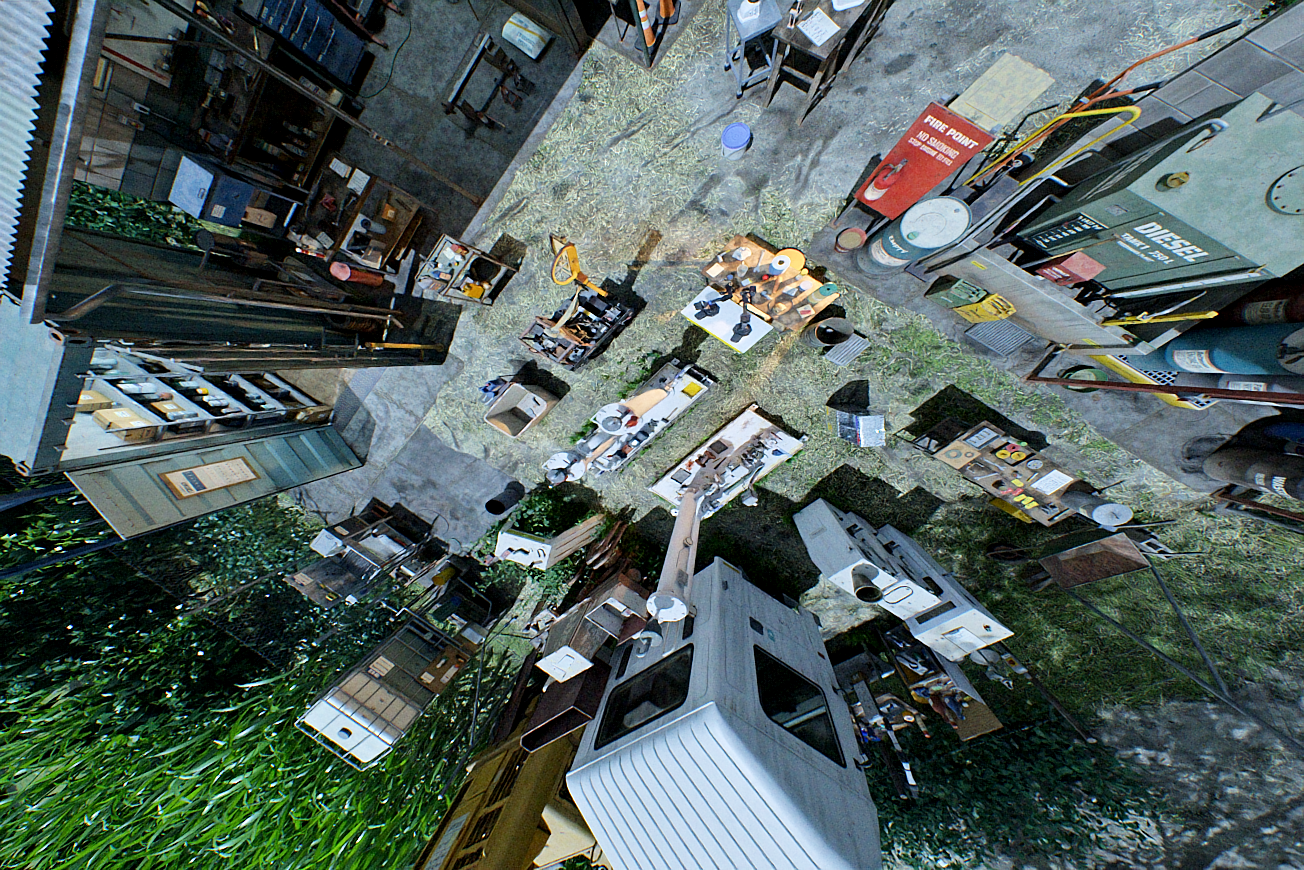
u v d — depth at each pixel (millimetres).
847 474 4130
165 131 3573
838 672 4491
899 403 3829
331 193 3573
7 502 3117
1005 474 3077
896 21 3076
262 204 4589
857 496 4168
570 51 3595
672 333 4115
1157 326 2868
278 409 4802
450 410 4977
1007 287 3038
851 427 3397
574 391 4538
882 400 3858
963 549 4087
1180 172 1897
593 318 3524
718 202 3688
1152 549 3375
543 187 3988
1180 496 3546
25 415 2906
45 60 1668
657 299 4052
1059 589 3988
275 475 4550
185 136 3684
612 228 3954
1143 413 3430
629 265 4018
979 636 2774
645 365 4272
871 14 2754
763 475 4109
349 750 3840
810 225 3580
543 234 4118
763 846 2074
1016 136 3112
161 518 3563
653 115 3606
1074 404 3521
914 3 3026
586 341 3879
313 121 4103
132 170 3623
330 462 5154
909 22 3062
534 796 3493
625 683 3349
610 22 3474
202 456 4068
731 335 3271
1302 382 2467
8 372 2834
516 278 4313
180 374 4455
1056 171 2869
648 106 3594
